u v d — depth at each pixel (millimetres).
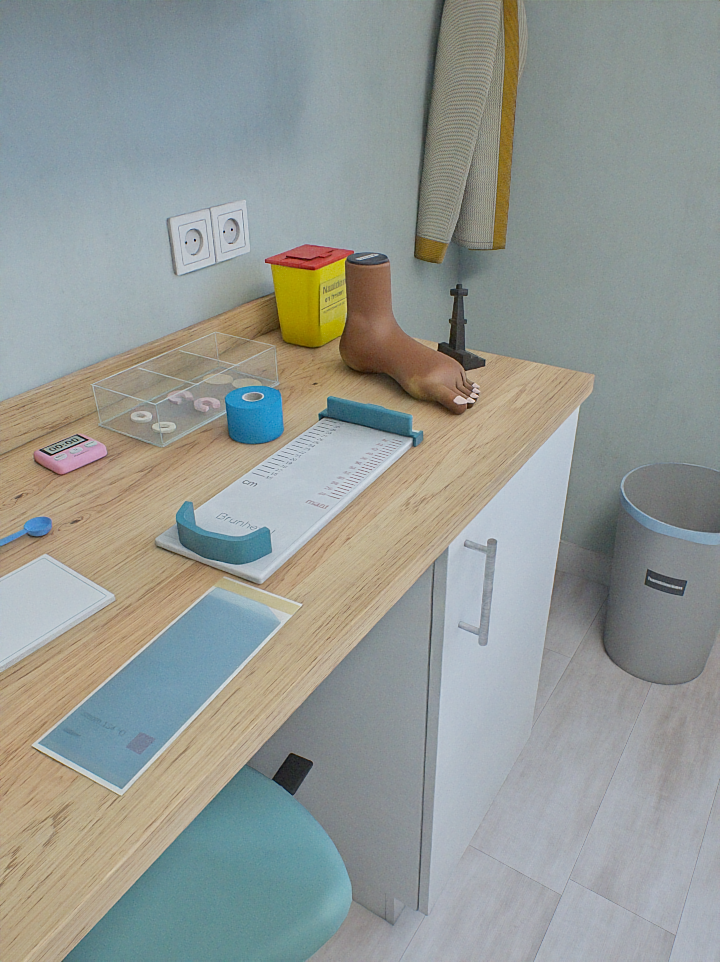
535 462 1063
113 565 746
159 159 1064
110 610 688
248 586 714
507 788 1566
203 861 859
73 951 809
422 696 1004
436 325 1944
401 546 769
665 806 1526
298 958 772
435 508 830
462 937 1309
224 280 1240
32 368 983
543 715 1733
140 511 831
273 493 841
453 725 1073
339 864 838
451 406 1022
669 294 1708
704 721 1713
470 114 1553
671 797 1544
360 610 684
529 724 1529
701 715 1728
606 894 1371
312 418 1029
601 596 2096
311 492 842
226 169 1177
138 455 942
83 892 461
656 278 1708
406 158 1608
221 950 783
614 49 1556
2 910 452
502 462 918
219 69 1111
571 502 2089
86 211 988
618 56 1558
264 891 816
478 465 912
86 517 822
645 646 1767
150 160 1051
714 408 1765
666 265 1685
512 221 1832
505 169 1645
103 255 1028
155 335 1146
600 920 1331
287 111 1258
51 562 741
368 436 958
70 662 631
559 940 1303
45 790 524
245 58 1148
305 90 1281
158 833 504
